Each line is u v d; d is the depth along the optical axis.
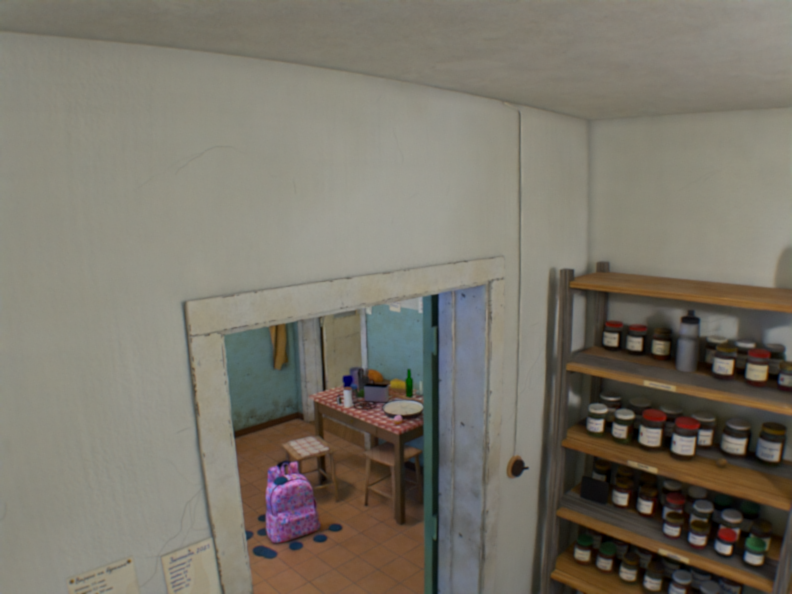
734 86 1.368
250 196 1.170
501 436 1.942
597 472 2.217
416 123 1.488
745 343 1.747
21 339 0.879
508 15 0.892
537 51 1.124
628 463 1.854
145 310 1.037
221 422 1.162
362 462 4.948
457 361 1.906
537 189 1.932
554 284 2.079
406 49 1.114
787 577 1.485
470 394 1.883
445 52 1.141
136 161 0.991
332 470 4.217
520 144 1.824
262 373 5.648
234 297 1.155
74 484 0.962
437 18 0.912
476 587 1.977
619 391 2.218
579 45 1.065
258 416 5.663
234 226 1.152
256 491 4.421
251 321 1.190
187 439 1.124
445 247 1.622
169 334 1.076
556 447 2.066
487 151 1.714
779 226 1.700
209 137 1.088
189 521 1.140
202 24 0.883
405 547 3.652
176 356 1.091
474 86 1.508
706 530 1.740
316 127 1.266
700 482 1.670
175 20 0.849
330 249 1.335
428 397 2.040
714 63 1.142
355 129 1.346
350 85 1.319
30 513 0.906
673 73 1.267
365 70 1.297
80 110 0.906
